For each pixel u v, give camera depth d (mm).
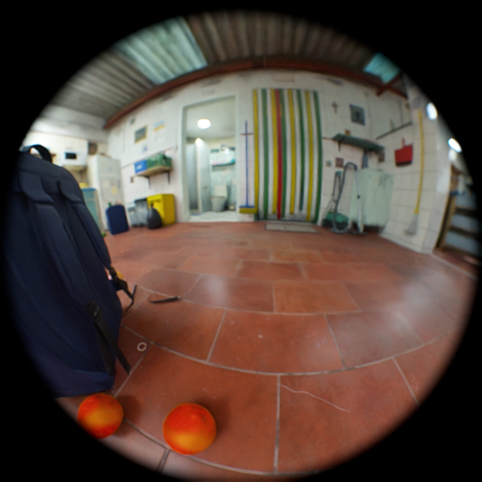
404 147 582
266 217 1757
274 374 186
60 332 68
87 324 132
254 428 94
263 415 113
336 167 1322
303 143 1284
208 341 262
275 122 1237
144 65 591
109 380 109
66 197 115
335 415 86
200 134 2742
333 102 936
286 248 835
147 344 227
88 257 197
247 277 532
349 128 1044
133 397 109
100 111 1024
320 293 408
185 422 73
